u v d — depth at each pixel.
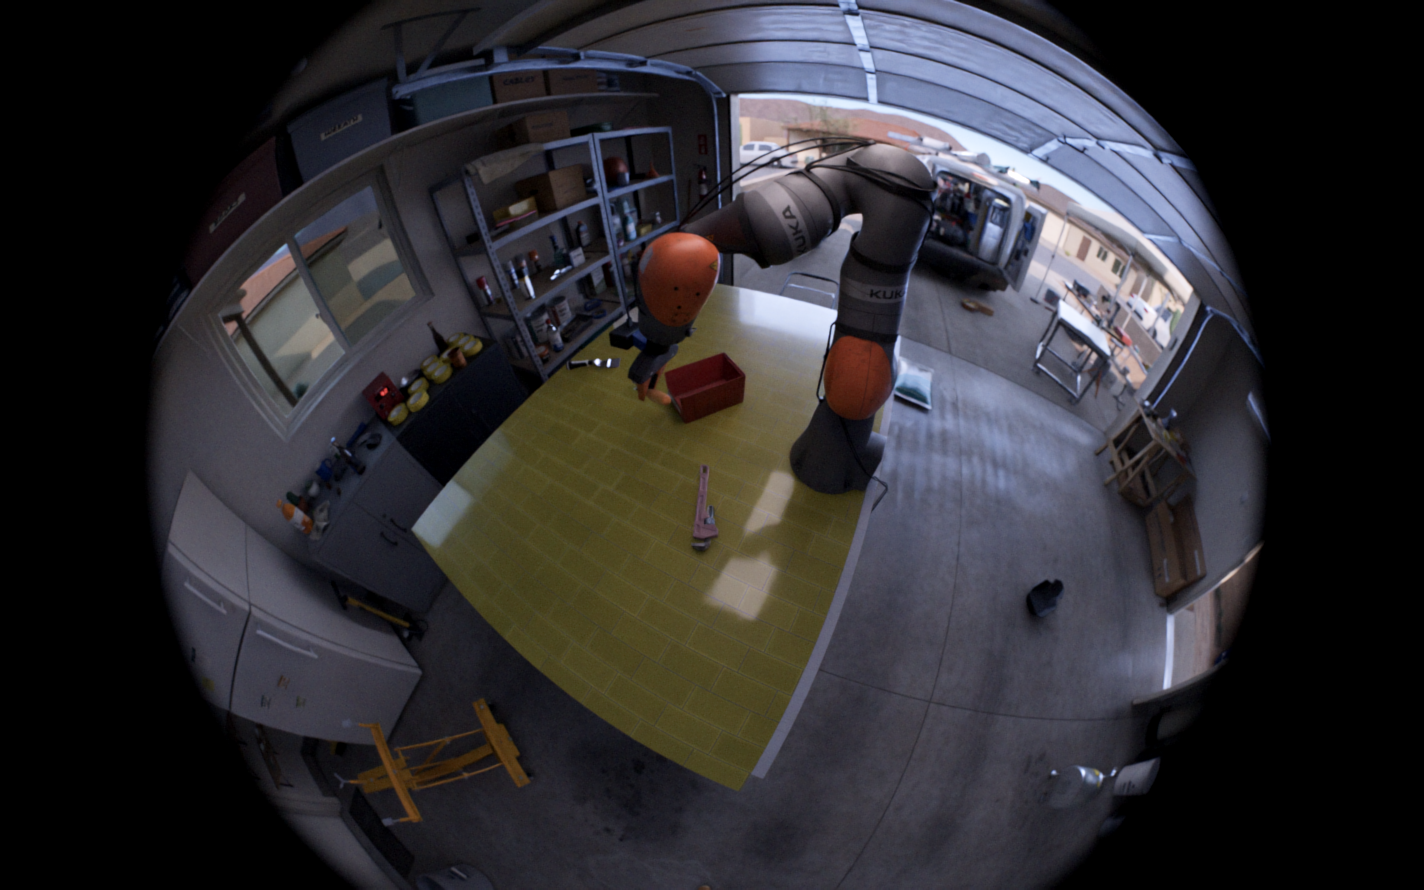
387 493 1.147
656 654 0.683
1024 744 0.766
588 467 1.025
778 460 1.007
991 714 0.964
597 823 0.837
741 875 0.649
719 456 1.028
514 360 2.034
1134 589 1.009
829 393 0.670
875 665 1.281
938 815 0.679
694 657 0.677
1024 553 1.487
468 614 1.484
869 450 0.830
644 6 0.411
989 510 1.713
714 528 0.853
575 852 0.702
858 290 0.524
